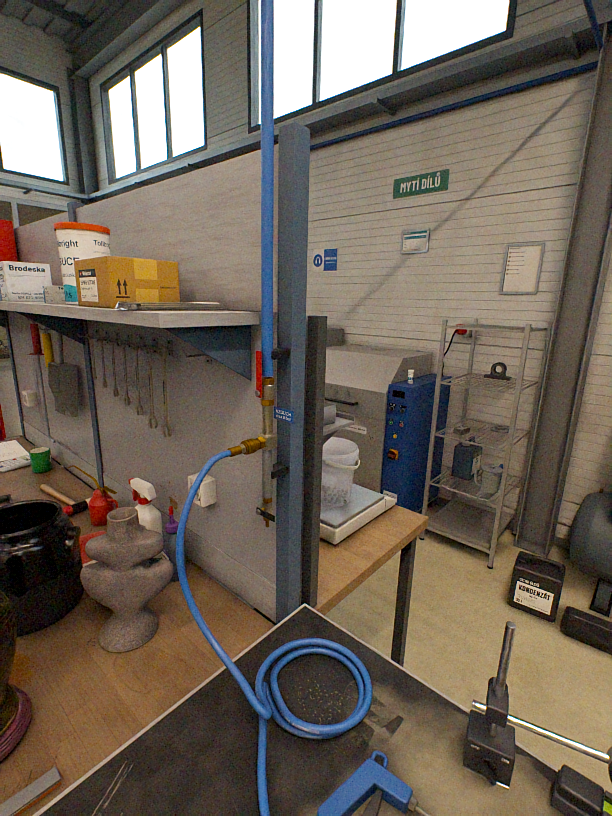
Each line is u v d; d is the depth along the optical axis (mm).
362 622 2157
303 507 986
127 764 569
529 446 2839
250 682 696
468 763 568
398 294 3361
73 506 1441
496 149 2715
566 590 2440
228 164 824
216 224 880
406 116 3067
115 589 879
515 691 1792
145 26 4803
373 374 2911
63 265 998
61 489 1632
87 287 892
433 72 2684
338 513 1349
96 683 818
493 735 564
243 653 757
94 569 887
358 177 3416
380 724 632
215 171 853
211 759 578
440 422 3143
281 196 735
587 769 1496
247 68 3993
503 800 538
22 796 620
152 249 1064
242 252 842
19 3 5203
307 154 722
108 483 1532
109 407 1429
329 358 3221
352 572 1174
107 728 734
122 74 5471
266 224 699
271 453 810
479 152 2785
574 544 2303
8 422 4131
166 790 540
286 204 731
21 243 1724
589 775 1476
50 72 5841
